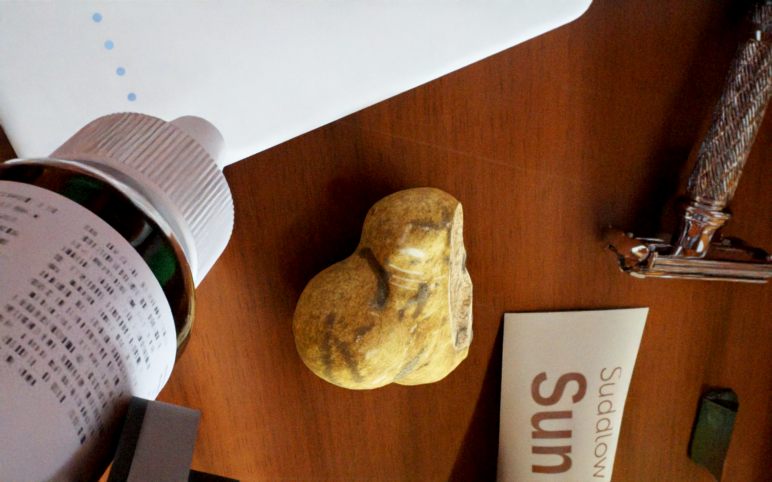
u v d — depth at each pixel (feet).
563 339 0.963
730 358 1.063
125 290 0.296
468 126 0.827
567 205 0.899
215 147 0.420
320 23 0.689
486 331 0.944
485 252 0.897
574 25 0.811
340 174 0.813
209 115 0.698
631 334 0.992
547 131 0.853
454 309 0.834
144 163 0.351
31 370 0.257
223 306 0.842
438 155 0.833
